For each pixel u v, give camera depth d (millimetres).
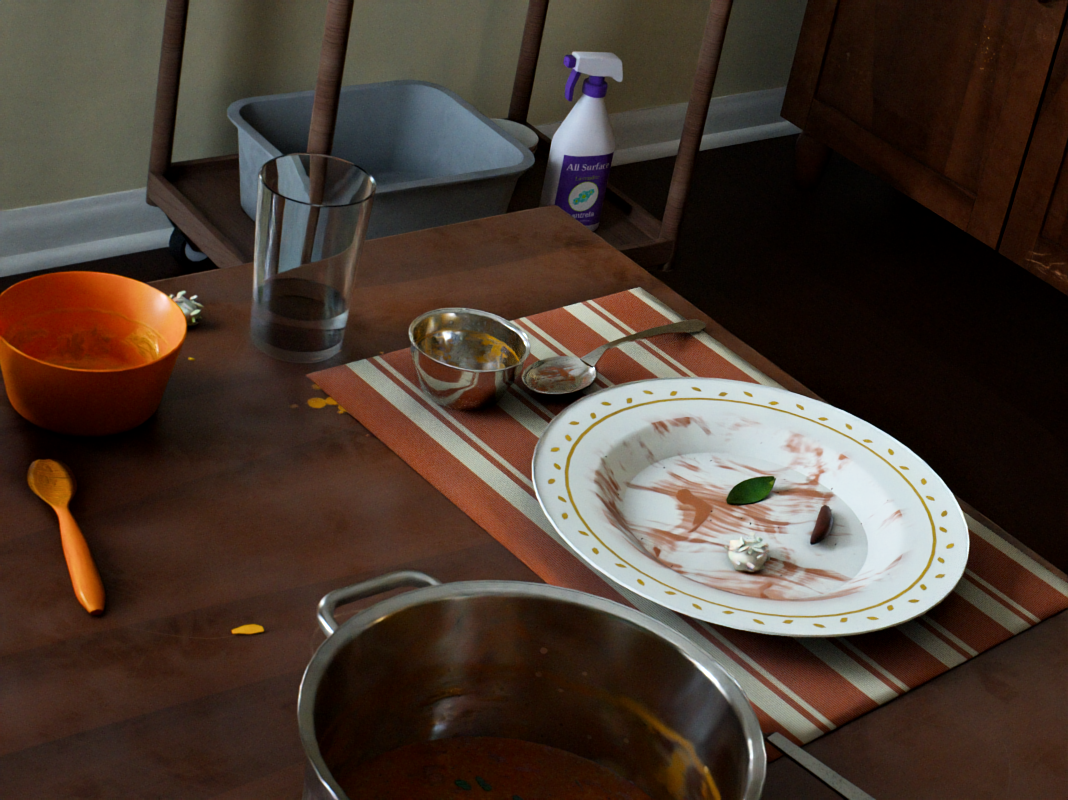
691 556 1216
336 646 879
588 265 1528
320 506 1182
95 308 1244
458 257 1492
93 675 1006
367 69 3073
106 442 1185
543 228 1565
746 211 3477
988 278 3462
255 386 1278
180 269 2869
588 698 968
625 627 949
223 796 954
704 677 927
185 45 2820
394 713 943
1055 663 1213
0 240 2725
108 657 1021
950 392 3078
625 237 3004
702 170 3583
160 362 1175
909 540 1259
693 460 1311
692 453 1318
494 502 1226
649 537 1223
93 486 1145
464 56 3200
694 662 932
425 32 3122
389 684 931
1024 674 1197
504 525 1207
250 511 1161
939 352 3184
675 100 3594
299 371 1306
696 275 3226
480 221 1551
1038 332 3324
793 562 1235
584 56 2858
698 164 3602
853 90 3439
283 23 2924
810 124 3509
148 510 1138
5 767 932
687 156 2927
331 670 875
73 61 2701
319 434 1248
